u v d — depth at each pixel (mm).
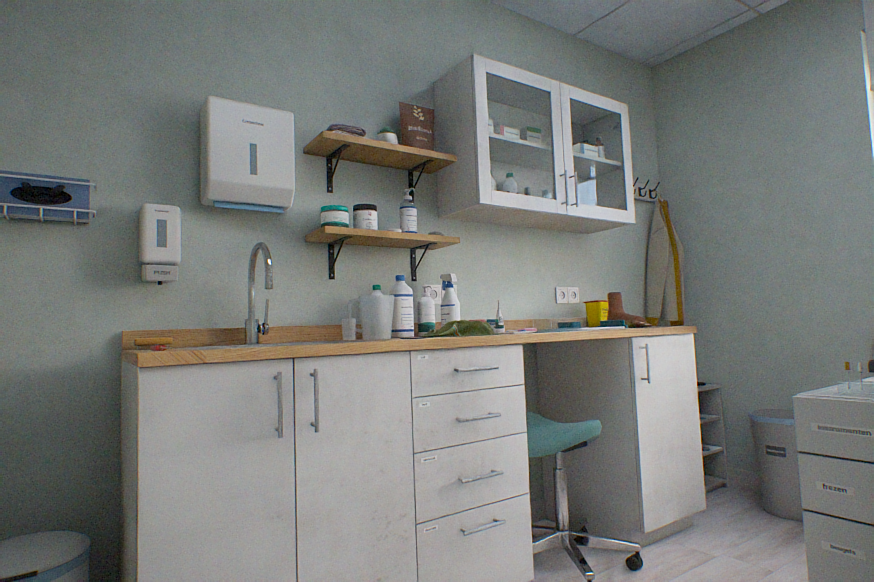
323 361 1406
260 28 1965
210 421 1239
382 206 2193
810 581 831
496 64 2211
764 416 2680
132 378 1273
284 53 2009
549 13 2760
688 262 3162
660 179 3322
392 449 1499
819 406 824
